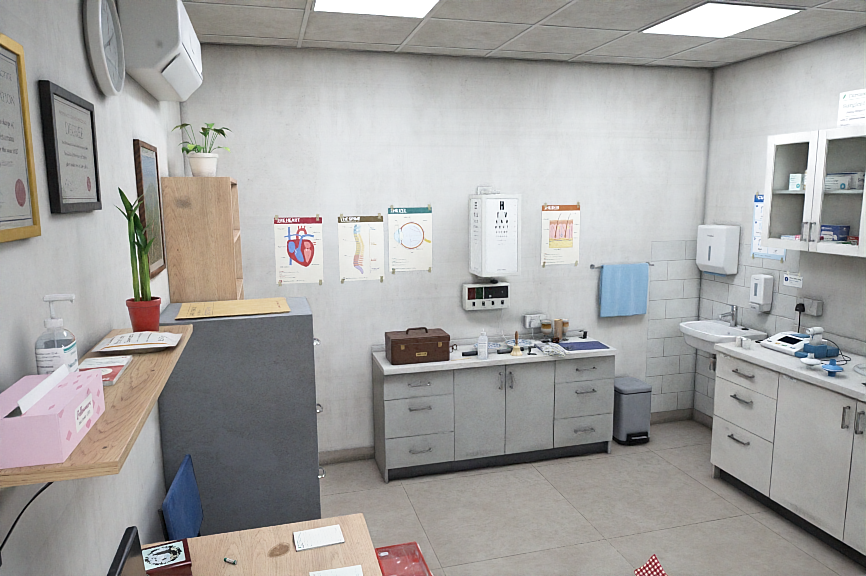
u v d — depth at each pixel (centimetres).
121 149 204.8
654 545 318.1
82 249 155.6
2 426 87.5
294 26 326.9
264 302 280.9
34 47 129.3
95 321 163.8
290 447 262.7
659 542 320.8
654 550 313.7
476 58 403.9
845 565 299.6
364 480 393.5
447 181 411.0
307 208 389.6
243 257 383.7
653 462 415.2
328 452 416.3
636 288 453.4
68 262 144.1
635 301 454.6
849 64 347.1
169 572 171.3
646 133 444.8
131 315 168.5
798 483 325.2
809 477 318.2
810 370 320.5
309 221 391.0
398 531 333.7
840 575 291.9
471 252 411.0
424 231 411.6
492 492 376.0
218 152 370.9
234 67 366.3
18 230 110.7
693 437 456.5
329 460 417.4
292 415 260.8
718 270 440.7
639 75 436.5
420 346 383.0
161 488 243.5
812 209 339.1
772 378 338.5
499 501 365.0
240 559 183.4
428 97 399.4
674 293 471.3
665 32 344.3
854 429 292.5
